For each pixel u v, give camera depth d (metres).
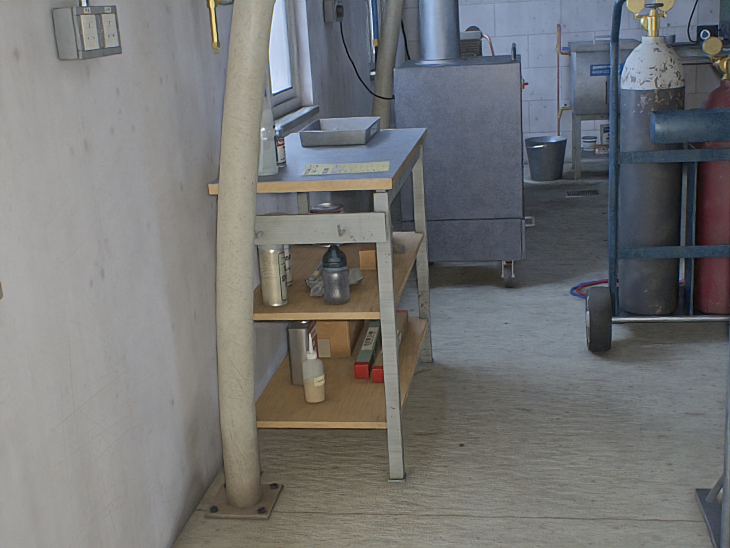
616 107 3.075
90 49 1.725
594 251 4.494
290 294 2.529
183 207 2.326
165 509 2.178
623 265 3.313
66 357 1.721
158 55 2.182
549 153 6.183
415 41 6.788
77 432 1.758
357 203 4.767
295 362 2.675
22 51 1.587
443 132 3.843
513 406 2.854
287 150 2.752
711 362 3.093
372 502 2.355
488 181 3.871
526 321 3.590
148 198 2.110
